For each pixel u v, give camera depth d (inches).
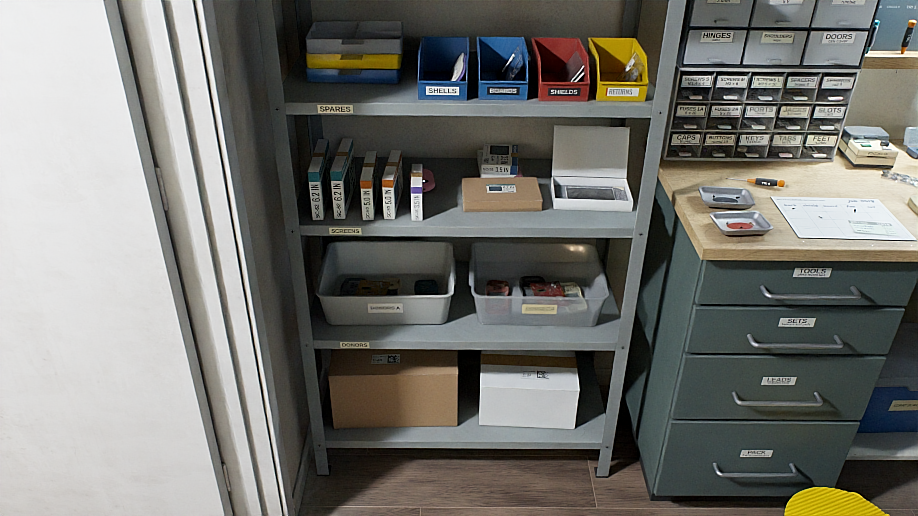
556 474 86.28
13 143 53.60
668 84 61.33
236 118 59.13
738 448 74.92
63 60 49.84
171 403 65.87
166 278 58.61
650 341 80.44
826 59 70.30
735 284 64.44
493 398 82.96
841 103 72.73
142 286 59.28
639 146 81.88
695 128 74.45
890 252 61.37
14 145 53.68
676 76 71.66
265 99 68.02
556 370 84.48
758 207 67.33
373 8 74.03
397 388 81.62
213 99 52.95
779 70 70.91
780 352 68.42
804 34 69.06
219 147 54.96
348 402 82.45
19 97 51.62
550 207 71.91
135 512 74.52
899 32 74.68
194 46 50.73
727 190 68.63
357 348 76.03
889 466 87.84
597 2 73.77
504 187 72.63
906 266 63.50
